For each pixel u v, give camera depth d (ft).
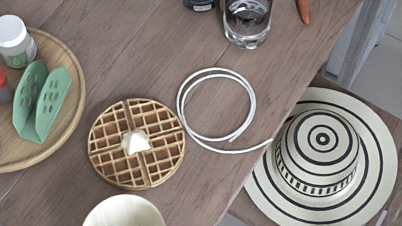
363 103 5.301
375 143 5.135
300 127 4.792
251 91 4.233
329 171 4.681
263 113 4.179
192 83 4.280
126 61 4.358
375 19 5.513
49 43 4.306
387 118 5.239
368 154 5.101
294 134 4.770
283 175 4.965
